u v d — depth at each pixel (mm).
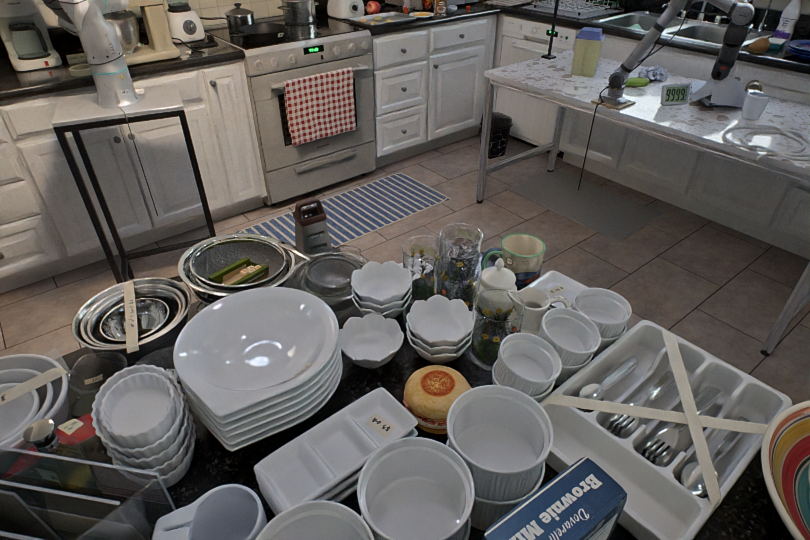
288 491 621
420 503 586
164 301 1360
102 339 1269
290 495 616
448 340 775
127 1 1868
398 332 848
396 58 3152
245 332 786
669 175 2997
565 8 3410
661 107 2258
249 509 599
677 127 2066
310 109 2841
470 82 3631
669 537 617
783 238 2726
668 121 2120
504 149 3712
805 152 1863
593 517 441
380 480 586
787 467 649
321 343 737
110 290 1333
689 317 2311
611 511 448
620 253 2723
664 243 2797
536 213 3066
